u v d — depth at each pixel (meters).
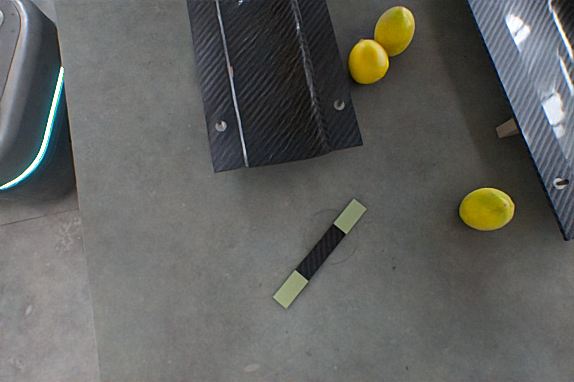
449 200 0.477
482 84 0.514
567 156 0.450
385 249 0.461
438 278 0.455
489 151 0.493
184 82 0.505
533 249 0.465
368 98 0.505
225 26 0.478
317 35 0.469
